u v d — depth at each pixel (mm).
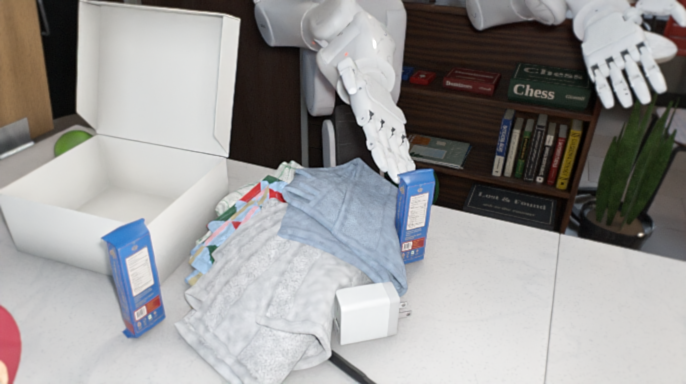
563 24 1535
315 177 583
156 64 653
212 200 632
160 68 653
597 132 3085
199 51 633
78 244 563
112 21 662
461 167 1908
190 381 455
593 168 2699
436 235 646
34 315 520
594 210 1959
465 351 489
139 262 461
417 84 1845
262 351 451
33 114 850
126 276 454
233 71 620
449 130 2081
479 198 2025
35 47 807
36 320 514
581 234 1915
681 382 462
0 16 737
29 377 456
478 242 635
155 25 645
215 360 468
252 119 2509
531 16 961
